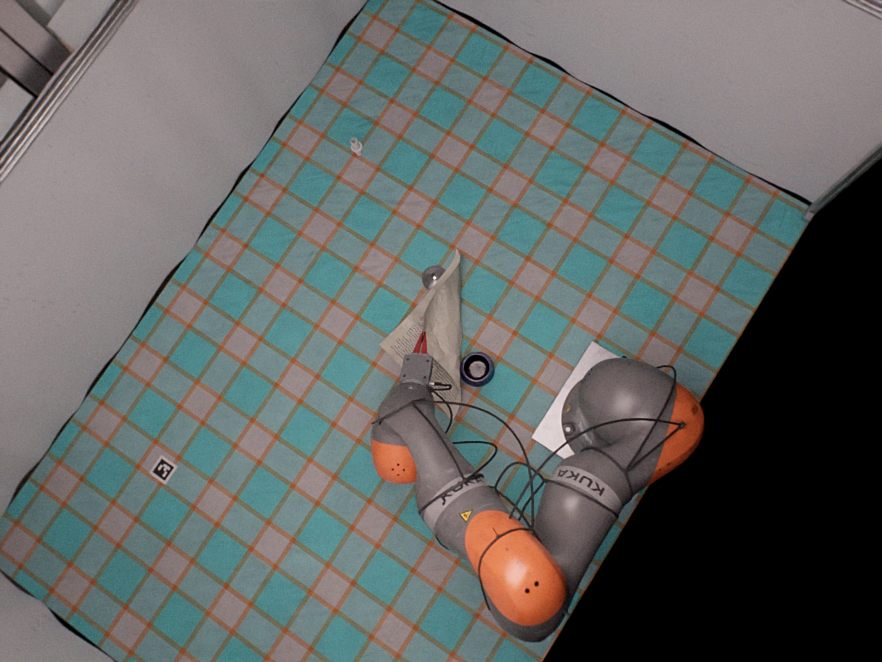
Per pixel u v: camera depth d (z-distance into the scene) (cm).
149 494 189.6
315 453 187.9
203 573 184.9
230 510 187.1
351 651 178.7
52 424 190.3
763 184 190.7
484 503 131.2
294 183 201.5
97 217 162.0
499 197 196.0
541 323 189.0
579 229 192.6
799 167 177.9
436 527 134.2
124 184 162.9
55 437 211.2
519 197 195.5
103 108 146.2
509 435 184.7
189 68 160.5
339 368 191.3
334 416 189.2
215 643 181.6
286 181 201.8
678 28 158.3
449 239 195.0
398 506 183.9
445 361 179.6
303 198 200.5
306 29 190.9
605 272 190.0
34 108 131.4
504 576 118.4
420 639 177.9
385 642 178.4
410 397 147.6
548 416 183.5
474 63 203.4
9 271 147.7
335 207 199.3
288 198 200.8
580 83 199.8
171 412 192.9
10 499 192.1
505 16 195.0
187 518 187.7
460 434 185.7
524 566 118.3
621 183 193.9
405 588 180.2
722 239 189.0
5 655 160.8
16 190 138.4
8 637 167.5
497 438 184.8
